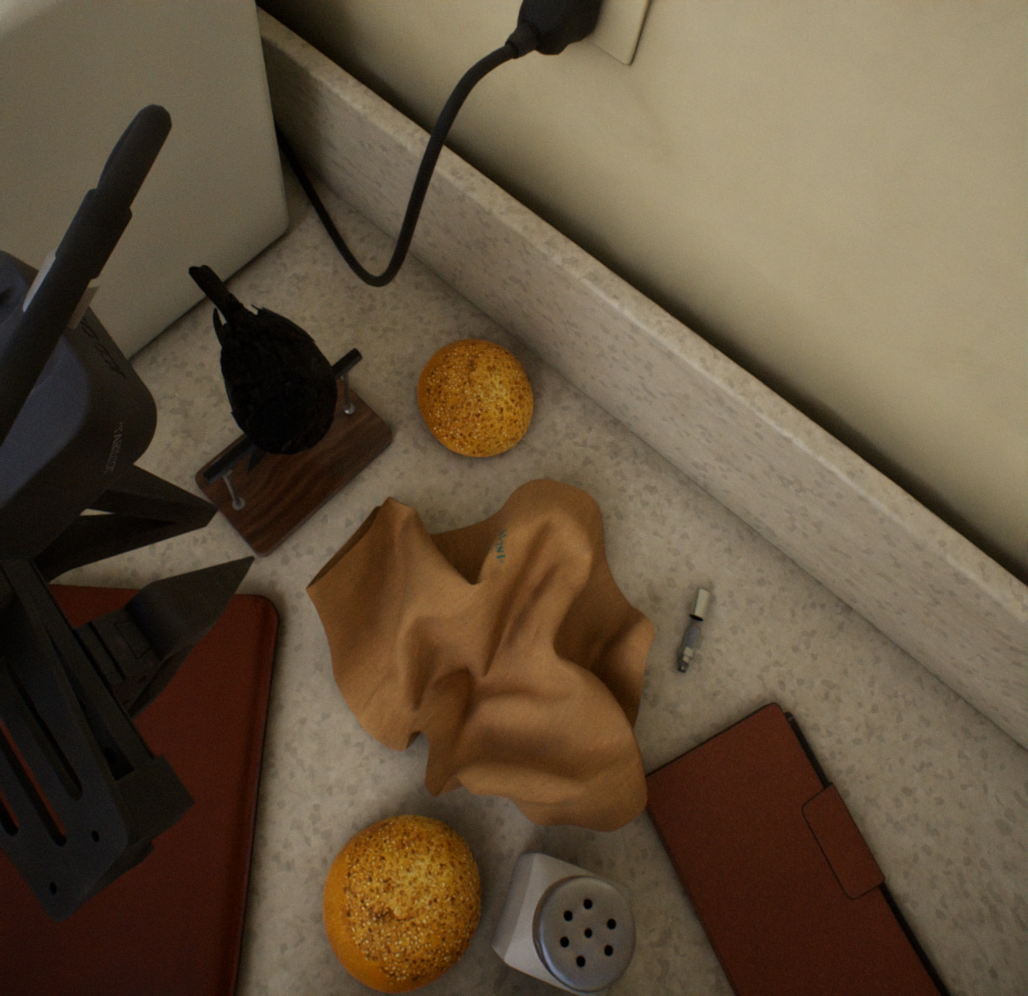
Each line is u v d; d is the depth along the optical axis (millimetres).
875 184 351
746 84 363
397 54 519
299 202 592
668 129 409
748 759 433
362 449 497
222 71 427
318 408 391
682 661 458
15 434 153
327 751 424
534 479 508
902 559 425
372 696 432
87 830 192
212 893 376
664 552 494
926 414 412
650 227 462
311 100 537
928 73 305
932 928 410
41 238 394
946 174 325
